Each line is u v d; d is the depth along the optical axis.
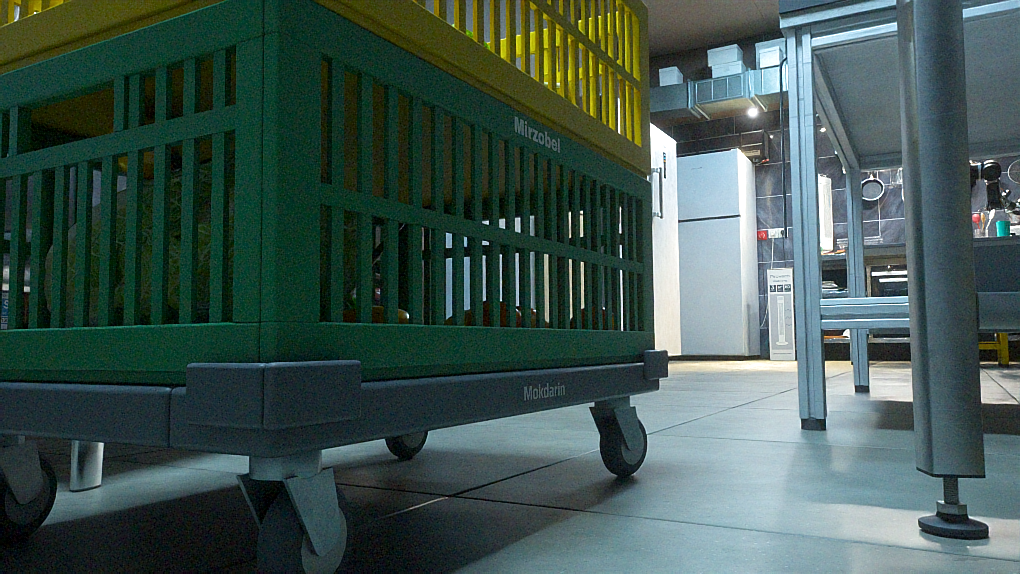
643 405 1.915
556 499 0.769
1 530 0.604
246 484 0.443
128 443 0.450
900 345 6.477
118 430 0.453
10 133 0.540
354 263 0.565
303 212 0.421
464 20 0.576
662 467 0.962
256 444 0.395
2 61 0.551
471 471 0.942
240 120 0.421
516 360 0.622
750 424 1.457
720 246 6.591
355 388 0.433
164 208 0.455
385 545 0.599
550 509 0.722
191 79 0.448
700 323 6.641
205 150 0.767
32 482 0.626
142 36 0.469
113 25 0.489
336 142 0.450
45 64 0.521
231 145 0.749
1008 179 6.163
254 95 0.417
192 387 0.411
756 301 6.954
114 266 0.481
